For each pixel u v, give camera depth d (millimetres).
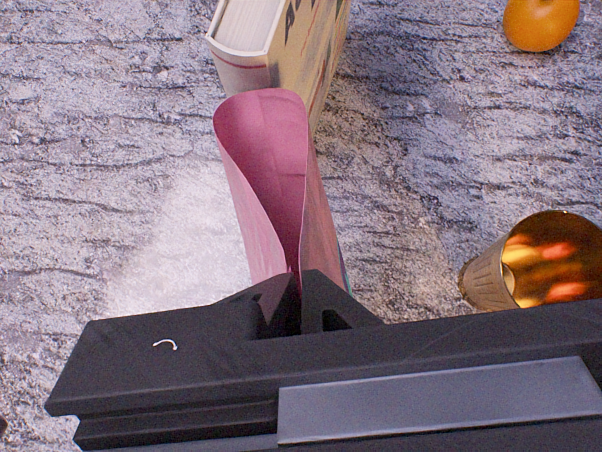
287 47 232
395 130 474
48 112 489
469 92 480
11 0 518
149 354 69
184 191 468
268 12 203
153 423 71
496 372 58
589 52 485
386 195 461
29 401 432
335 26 386
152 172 473
